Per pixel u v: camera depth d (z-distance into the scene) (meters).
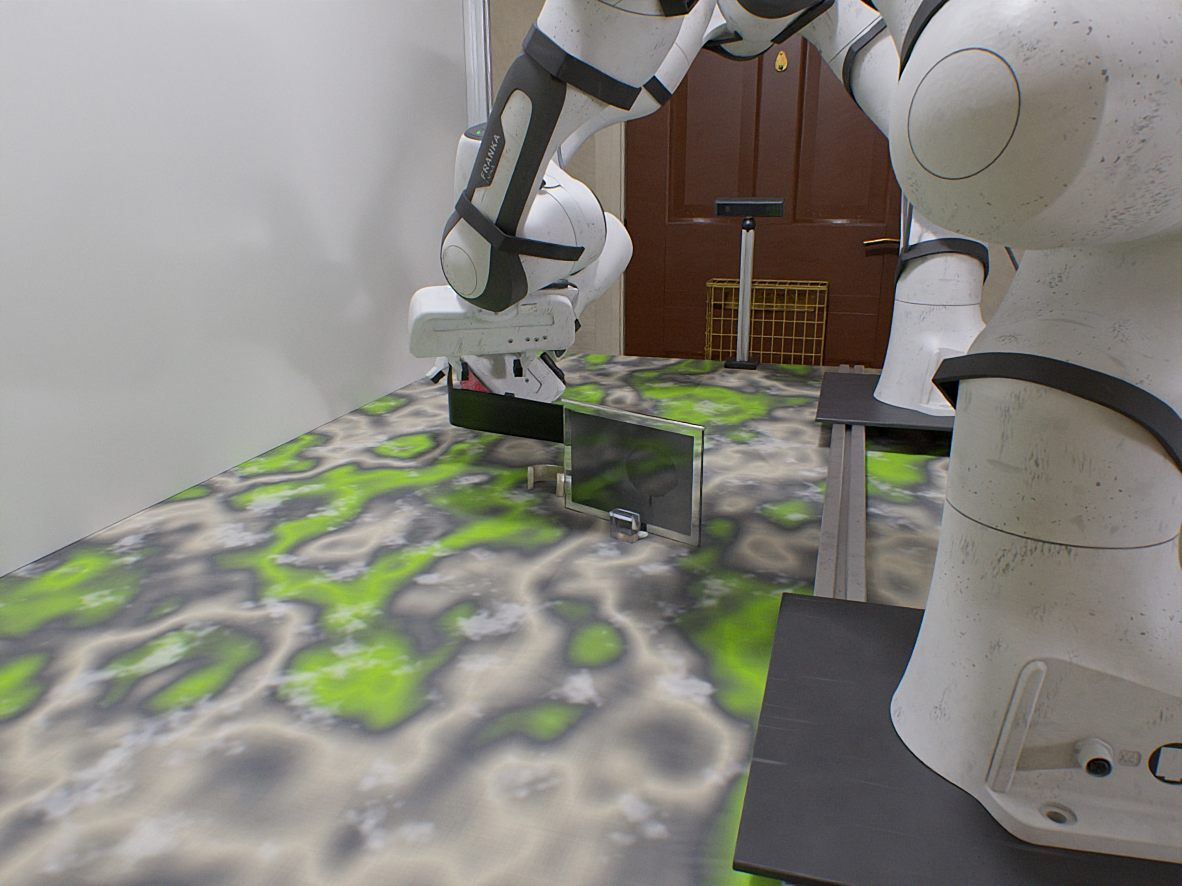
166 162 0.987
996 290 2.401
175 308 1.017
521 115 0.735
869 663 0.589
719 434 1.265
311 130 1.240
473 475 1.101
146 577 0.829
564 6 0.701
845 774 0.481
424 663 0.680
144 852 0.494
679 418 1.349
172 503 1.014
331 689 0.647
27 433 0.846
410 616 0.752
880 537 0.907
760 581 0.812
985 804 0.455
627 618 0.746
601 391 1.518
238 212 1.107
